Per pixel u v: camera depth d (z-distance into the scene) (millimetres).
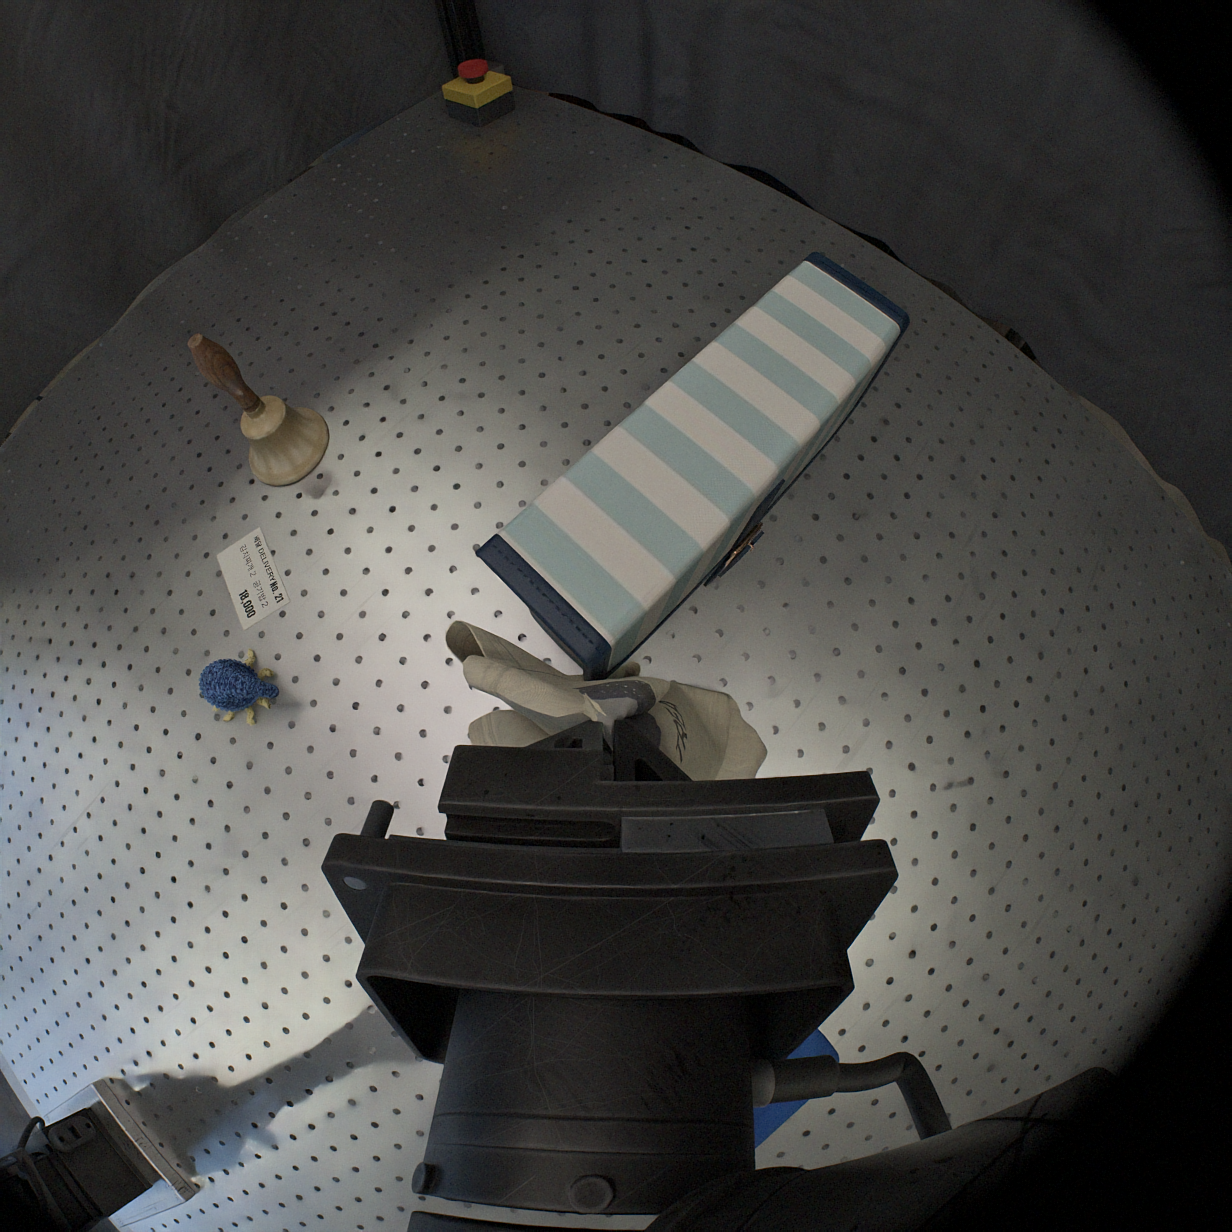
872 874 80
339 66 612
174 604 477
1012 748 329
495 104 646
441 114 695
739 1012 78
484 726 397
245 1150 295
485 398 499
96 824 414
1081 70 204
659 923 83
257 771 414
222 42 481
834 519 415
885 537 403
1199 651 303
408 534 464
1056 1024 234
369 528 475
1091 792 298
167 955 367
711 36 446
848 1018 286
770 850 88
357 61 621
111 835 409
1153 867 255
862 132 415
